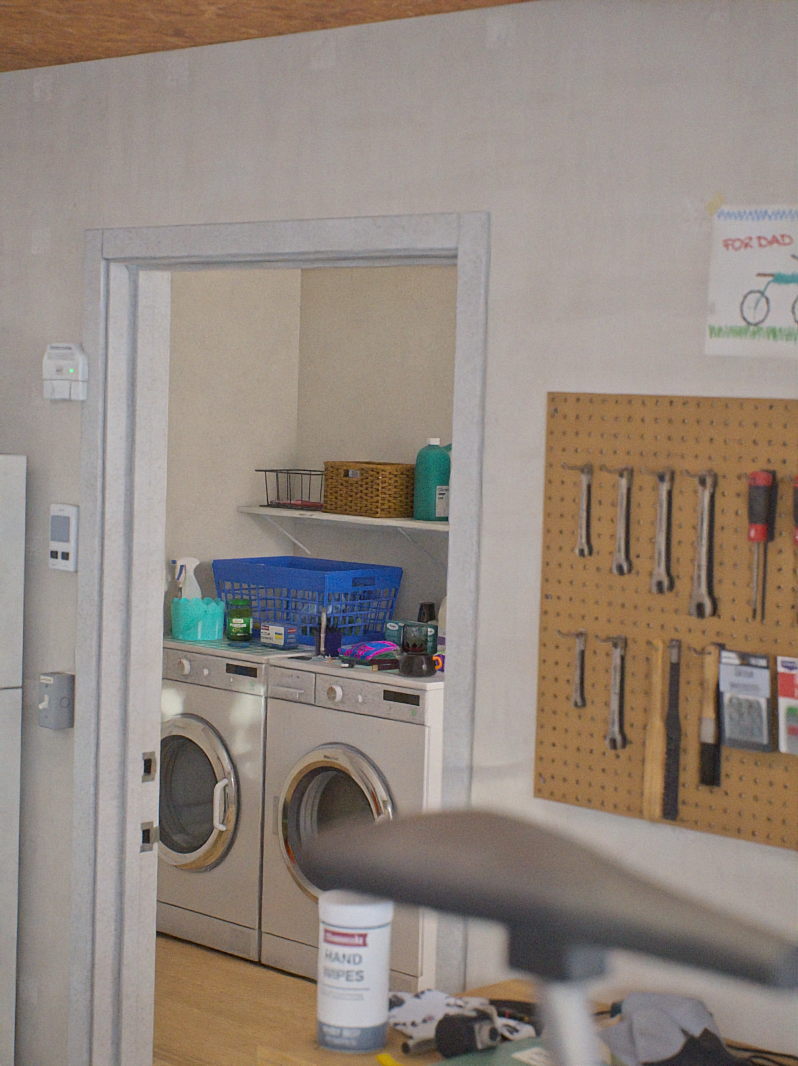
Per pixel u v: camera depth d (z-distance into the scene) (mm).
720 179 3186
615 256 3326
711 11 3189
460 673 3553
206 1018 6340
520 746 3487
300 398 7866
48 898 4387
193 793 7471
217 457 7630
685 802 3227
